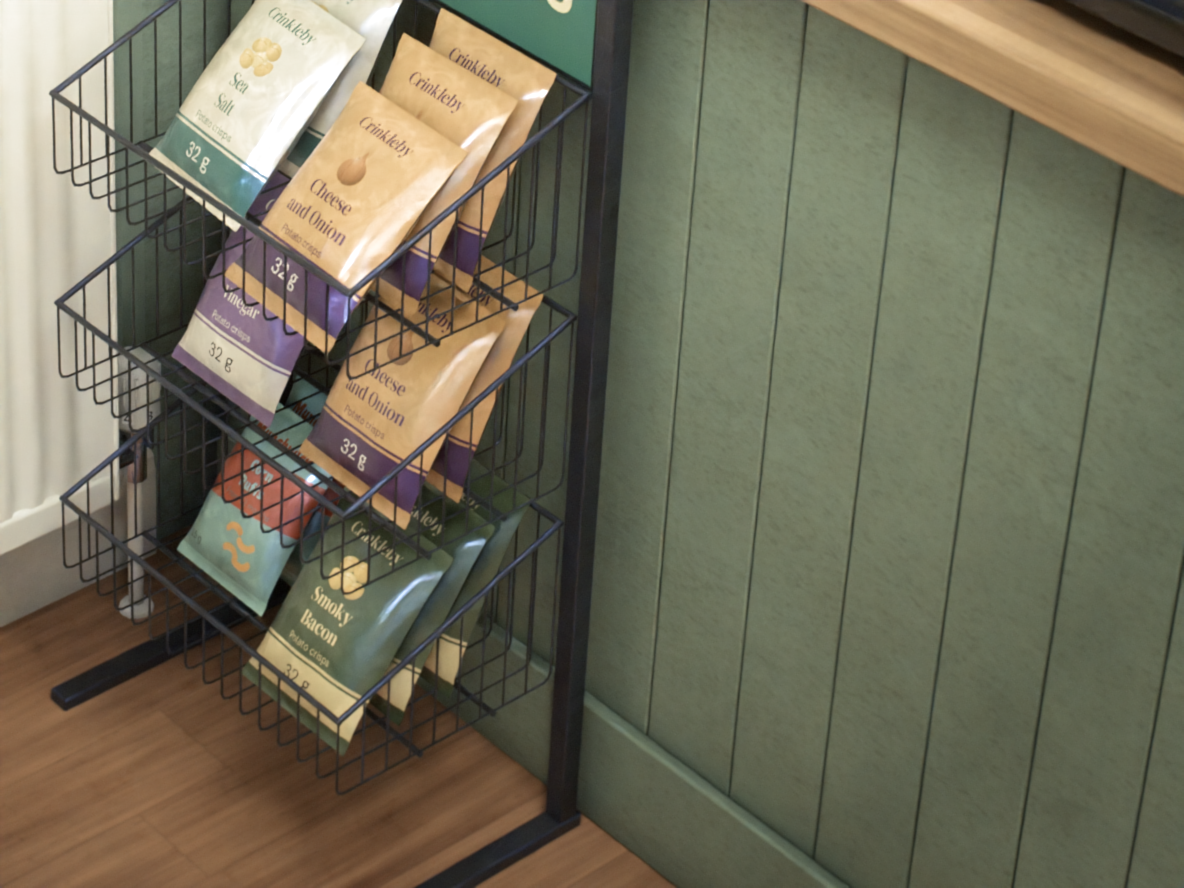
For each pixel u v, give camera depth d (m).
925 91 2.345
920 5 2.269
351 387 2.712
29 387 2.897
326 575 2.777
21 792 2.927
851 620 2.580
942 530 2.468
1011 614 2.437
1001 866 2.530
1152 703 2.352
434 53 2.620
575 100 2.651
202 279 3.142
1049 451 2.356
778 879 2.728
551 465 2.824
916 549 2.497
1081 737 2.419
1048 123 2.205
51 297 2.877
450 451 2.702
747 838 2.744
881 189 2.409
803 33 2.426
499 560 2.783
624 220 2.649
